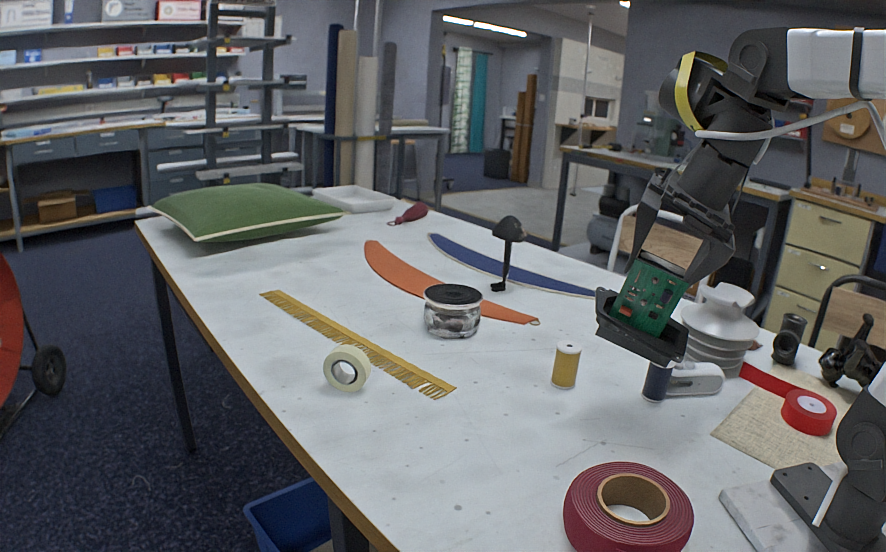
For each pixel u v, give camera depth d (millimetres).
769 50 375
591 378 679
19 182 3431
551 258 1175
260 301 837
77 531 1111
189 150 3933
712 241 465
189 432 1507
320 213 1202
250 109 4567
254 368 638
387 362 682
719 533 409
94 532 1126
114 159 4053
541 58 6256
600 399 630
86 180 3925
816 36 336
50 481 1255
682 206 465
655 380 616
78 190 3675
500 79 10022
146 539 1155
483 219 4822
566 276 1065
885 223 1862
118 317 2372
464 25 7925
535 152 6670
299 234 1222
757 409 608
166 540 1169
